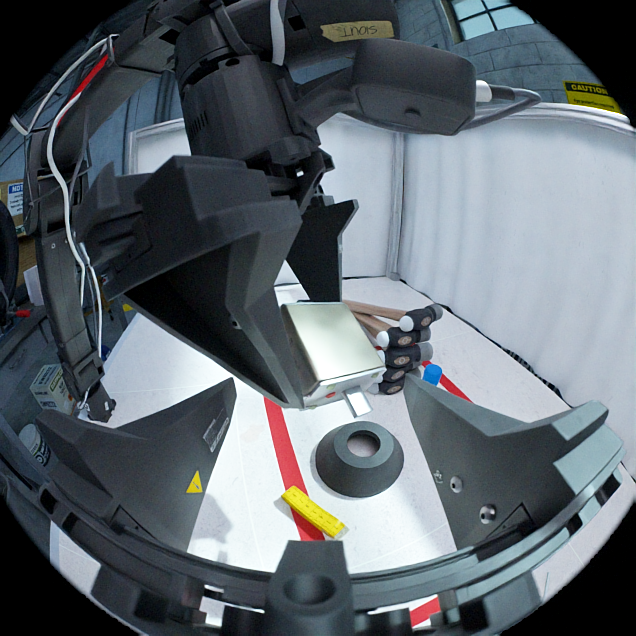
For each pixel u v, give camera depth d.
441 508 0.203
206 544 0.160
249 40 0.051
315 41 0.057
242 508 0.214
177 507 0.051
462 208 0.562
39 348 0.538
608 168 0.120
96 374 0.263
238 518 0.201
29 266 0.753
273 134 0.072
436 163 0.610
